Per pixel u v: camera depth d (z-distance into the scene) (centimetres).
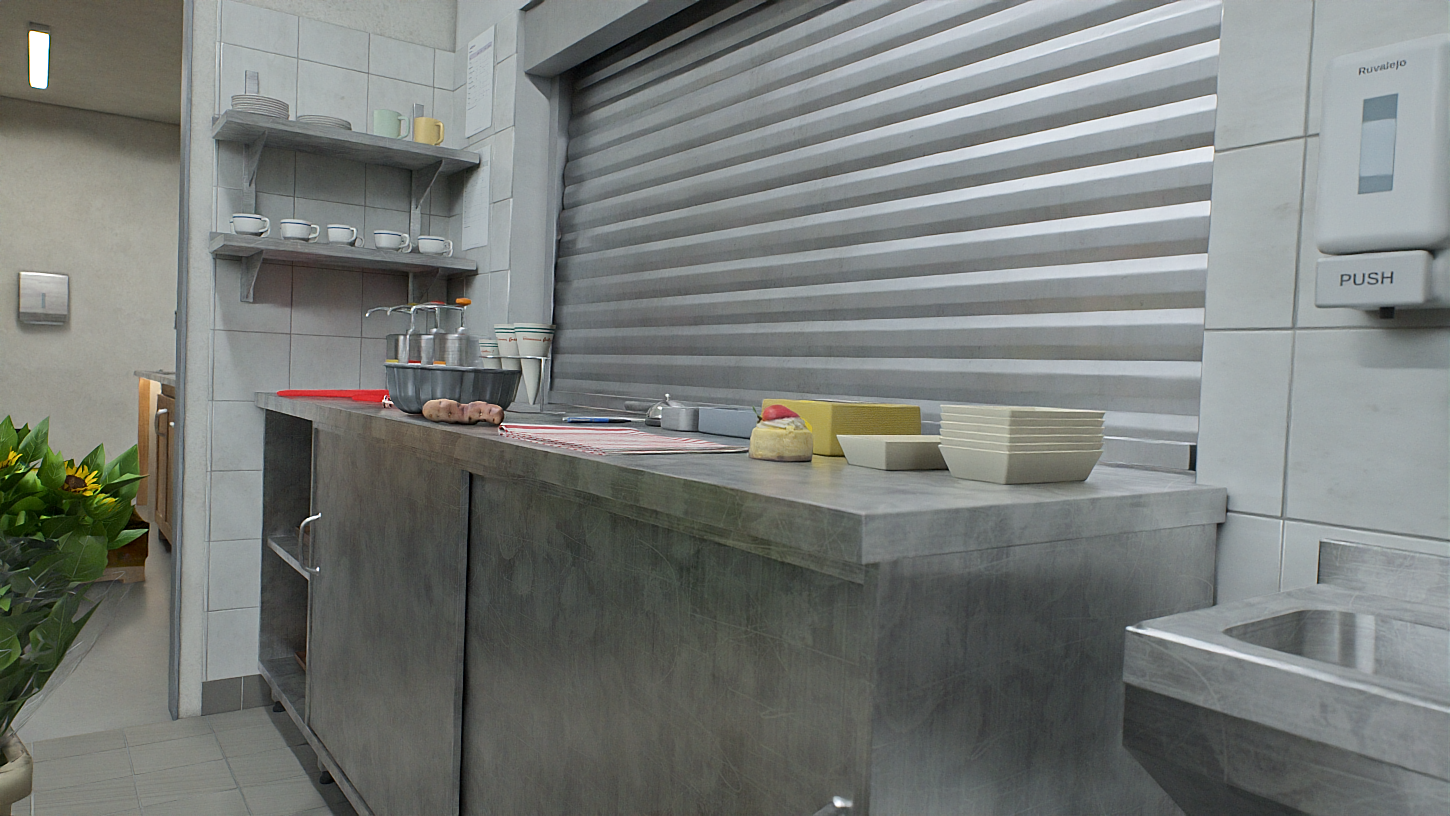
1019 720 87.2
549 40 256.6
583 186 268.3
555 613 128.6
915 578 78.2
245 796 225.9
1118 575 95.5
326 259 274.2
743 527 86.1
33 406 687.7
